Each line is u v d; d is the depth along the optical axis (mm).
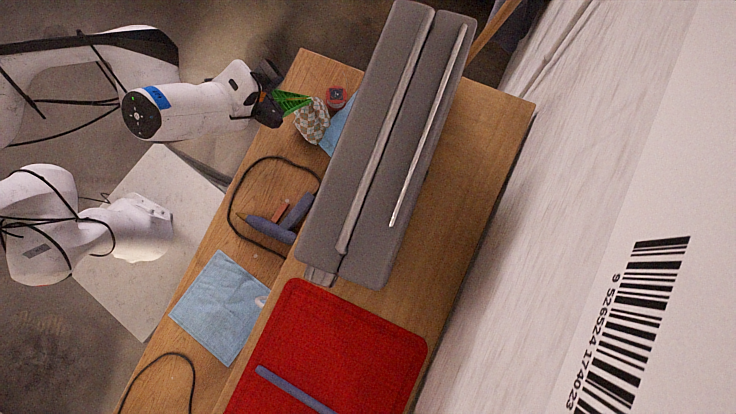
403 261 407
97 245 855
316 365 394
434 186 418
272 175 942
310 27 1856
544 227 231
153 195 1127
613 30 270
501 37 1129
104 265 1103
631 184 136
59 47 521
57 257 745
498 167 415
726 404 69
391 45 308
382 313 399
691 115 118
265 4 1899
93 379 1655
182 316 900
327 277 300
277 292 412
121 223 925
